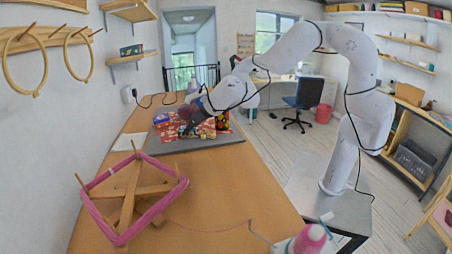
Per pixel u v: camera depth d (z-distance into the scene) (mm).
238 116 3090
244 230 345
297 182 642
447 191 477
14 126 163
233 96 487
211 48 4016
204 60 5700
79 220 319
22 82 181
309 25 341
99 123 574
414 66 1191
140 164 472
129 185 394
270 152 2121
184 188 383
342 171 514
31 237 143
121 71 846
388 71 1759
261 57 452
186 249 302
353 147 485
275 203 409
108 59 666
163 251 293
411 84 1420
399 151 1430
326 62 3058
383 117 324
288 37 373
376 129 359
